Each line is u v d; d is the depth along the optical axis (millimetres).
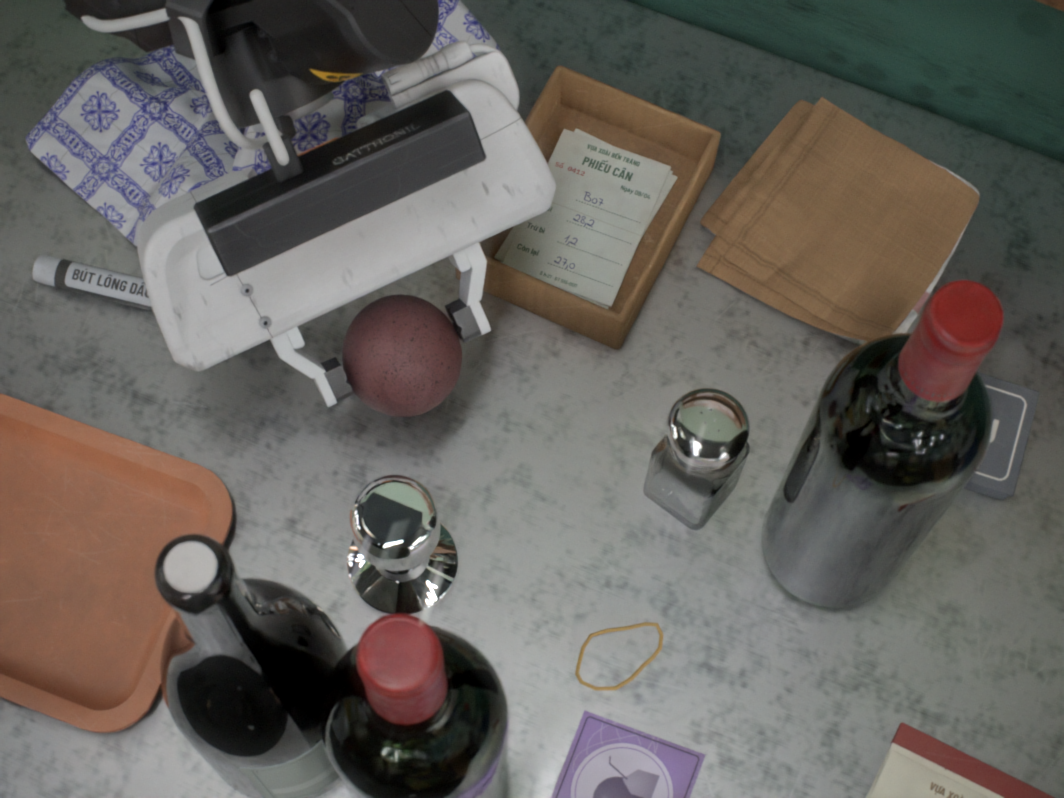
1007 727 904
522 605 926
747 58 1049
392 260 851
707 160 979
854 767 896
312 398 967
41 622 916
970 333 657
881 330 964
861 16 999
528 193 860
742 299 991
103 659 910
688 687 911
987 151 1028
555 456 956
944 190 1001
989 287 995
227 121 752
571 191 1006
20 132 1026
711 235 1005
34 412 941
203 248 829
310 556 934
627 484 951
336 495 947
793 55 1062
